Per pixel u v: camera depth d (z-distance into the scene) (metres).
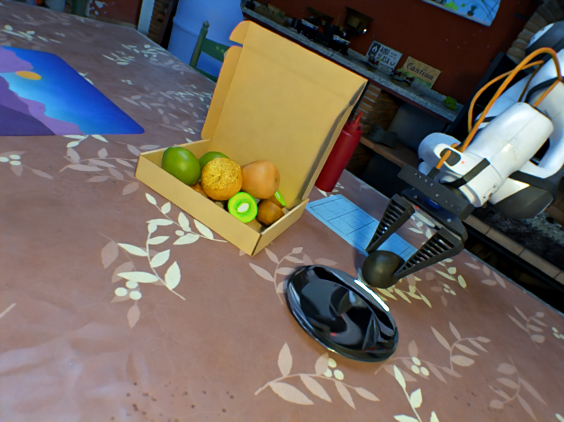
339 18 3.271
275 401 0.384
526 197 0.624
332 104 0.648
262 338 0.447
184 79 1.230
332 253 0.678
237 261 0.550
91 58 1.040
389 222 0.640
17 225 0.442
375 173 3.345
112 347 0.363
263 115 0.710
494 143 0.572
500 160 0.566
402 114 3.106
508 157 0.566
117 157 0.659
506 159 0.567
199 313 0.441
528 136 0.561
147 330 0.394
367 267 0.604
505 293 0.825
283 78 0.672
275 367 0.420
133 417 0.318
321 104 0.656
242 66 0.699
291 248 0.637
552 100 0.688
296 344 0.461
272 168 0.621
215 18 2.096
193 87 1.195
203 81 1.286
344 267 0.654
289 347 0.452
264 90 0.694
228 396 0.369
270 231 0.584
